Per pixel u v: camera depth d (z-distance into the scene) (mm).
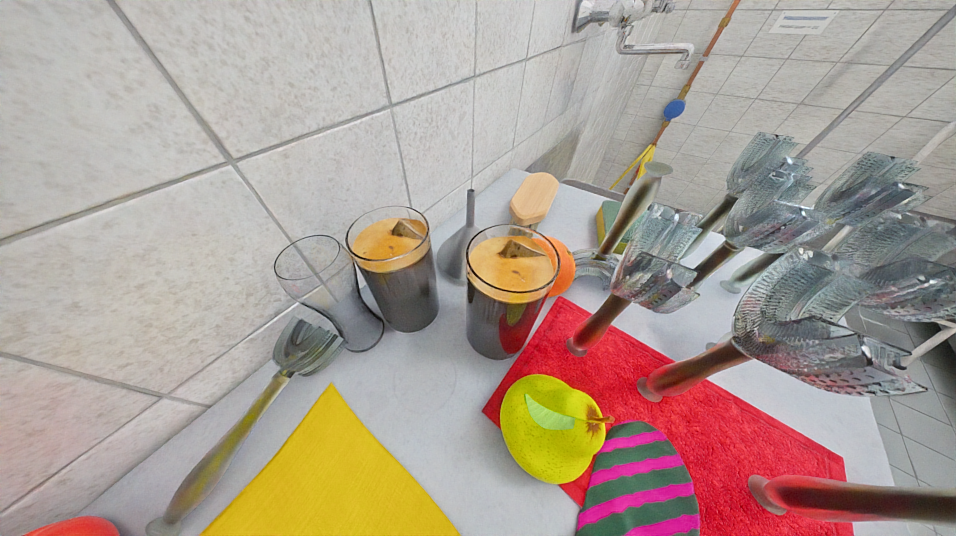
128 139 136
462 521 181
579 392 159
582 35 541
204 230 180
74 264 141
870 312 1220
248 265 215
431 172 350
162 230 163
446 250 330
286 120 189
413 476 199
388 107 253
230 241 196
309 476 200
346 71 206
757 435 208
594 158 1448
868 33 926
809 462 196
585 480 192
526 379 196
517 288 180
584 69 647
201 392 232
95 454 189
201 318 204
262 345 261
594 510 179
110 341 167
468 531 178
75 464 182
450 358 263
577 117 795
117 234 148
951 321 942
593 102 866
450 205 431
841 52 980
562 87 585
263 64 165
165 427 221
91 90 121
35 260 130
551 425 132
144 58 128
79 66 116
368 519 183
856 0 905
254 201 197
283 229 226
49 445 167
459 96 325
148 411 205
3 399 143
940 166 992
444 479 197
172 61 136
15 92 107
